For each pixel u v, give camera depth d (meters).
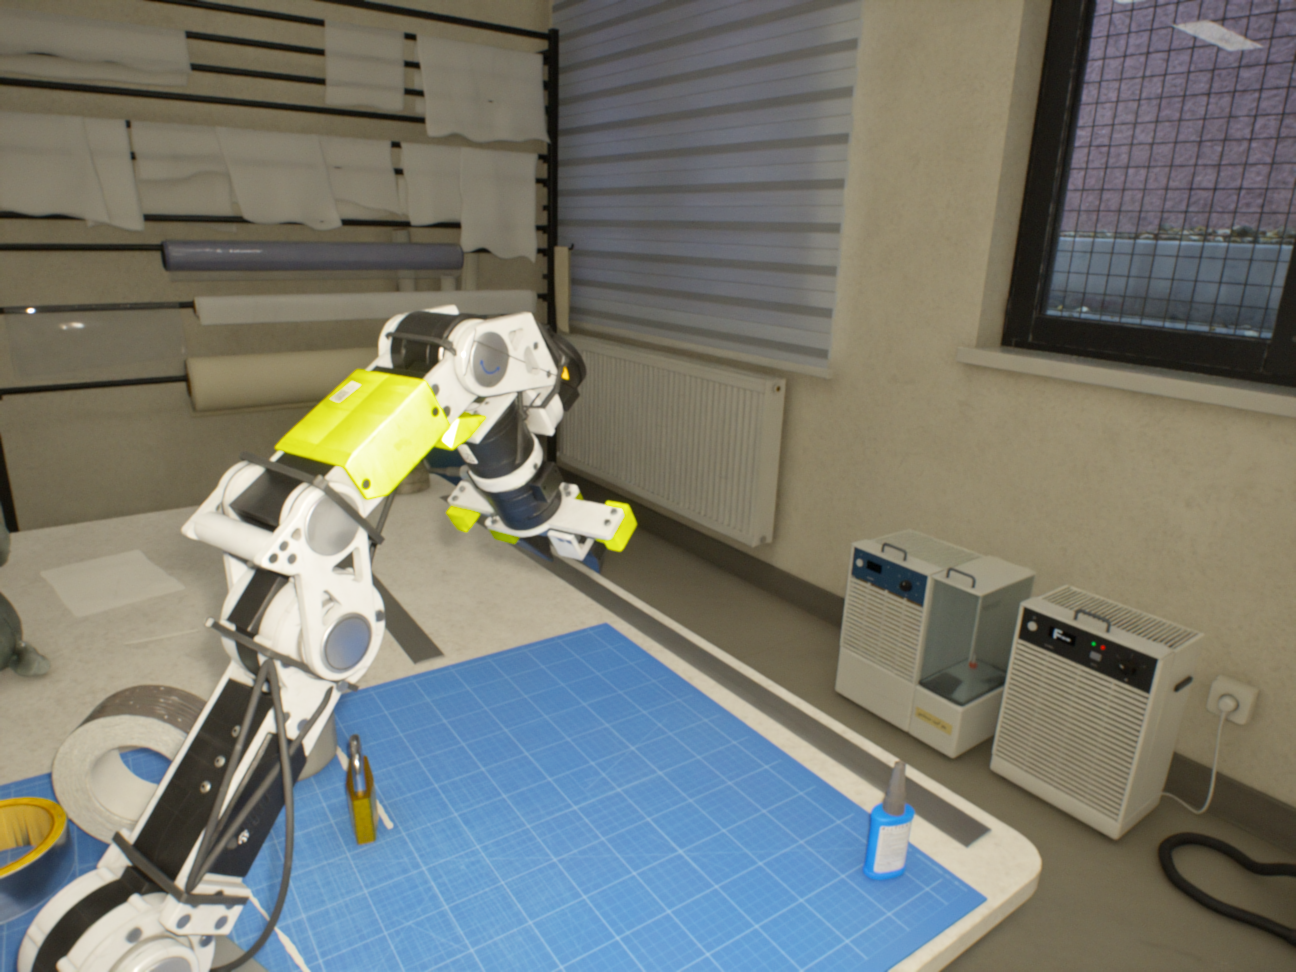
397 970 0.599
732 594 3.060
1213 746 1.925
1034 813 1.920
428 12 3.150
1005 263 2.268
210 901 0.430
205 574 1.270
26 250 2.618
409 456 0.503
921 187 2.344
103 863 0.453
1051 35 2.089
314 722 0.475
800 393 2.842
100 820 0.691
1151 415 1.936
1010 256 2.274
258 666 0.467
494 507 0.641
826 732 0.912
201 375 2.947
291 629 0.460
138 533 1.426
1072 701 1.856
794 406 2.874
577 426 3.843
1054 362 2.075
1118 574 2.053
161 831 0.451
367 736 0.877
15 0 2.700
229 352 3.380
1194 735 1.957
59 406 3.077
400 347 0.542
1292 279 1.756
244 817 0.443
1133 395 1.963
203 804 0.449
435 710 0.929
